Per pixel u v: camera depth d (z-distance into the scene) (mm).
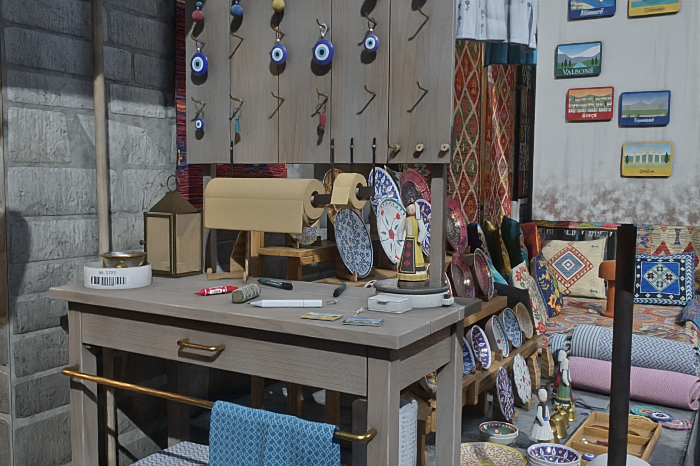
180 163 2049
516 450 1838
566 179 1119
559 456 1806
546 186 1135
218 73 1845
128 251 1776
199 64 1841
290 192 1615
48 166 1717
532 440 2034
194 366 2210
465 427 2134
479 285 2634
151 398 2054
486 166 4352
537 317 3392
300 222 1600
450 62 1517
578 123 1103
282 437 1295
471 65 4038
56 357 1762
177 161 2038
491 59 2685
